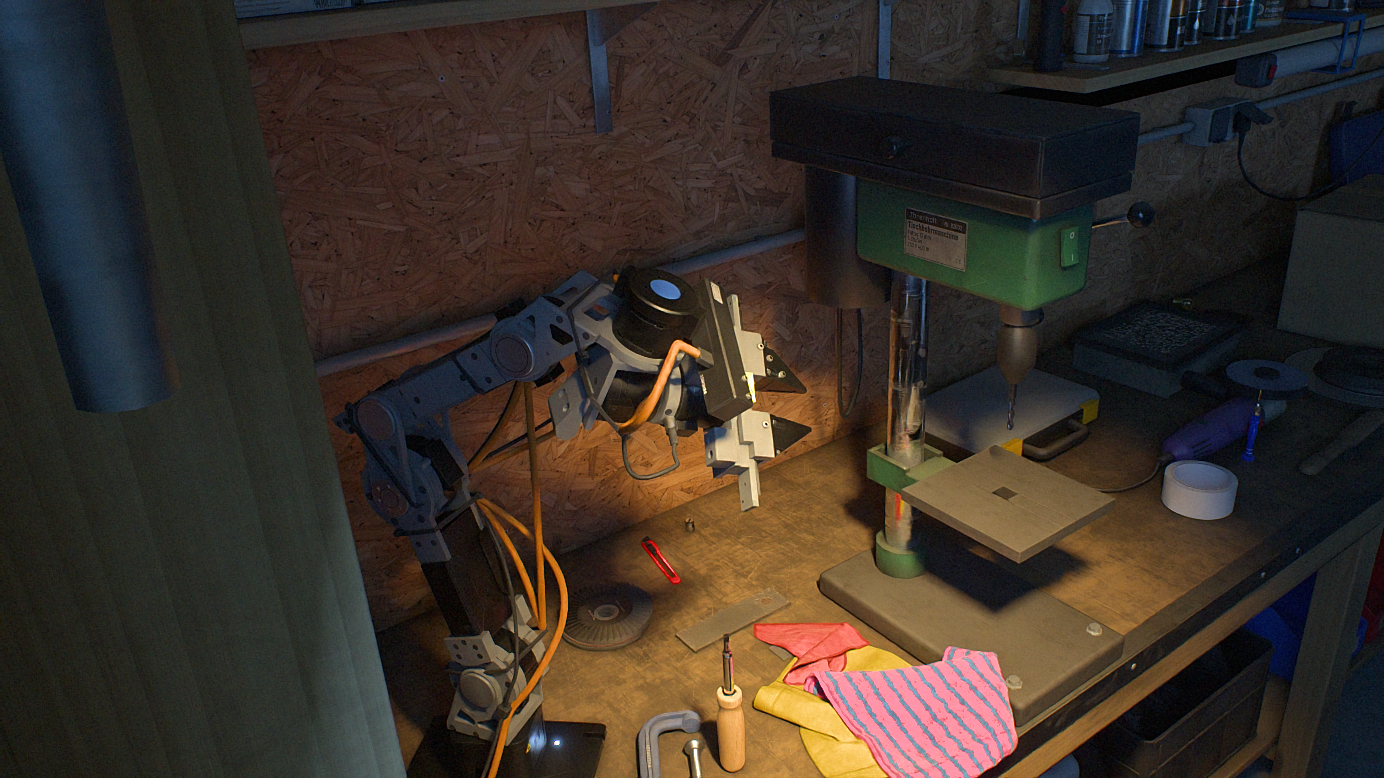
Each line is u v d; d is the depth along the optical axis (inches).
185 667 9.03
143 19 7.37
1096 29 67.96
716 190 59.90
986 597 53.36
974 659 47.70
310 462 9.12
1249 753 78.64
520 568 43.12
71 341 5.85
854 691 47.76
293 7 37.46
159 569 8.64
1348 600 72.52
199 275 8.11
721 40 56.94
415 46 47.40
